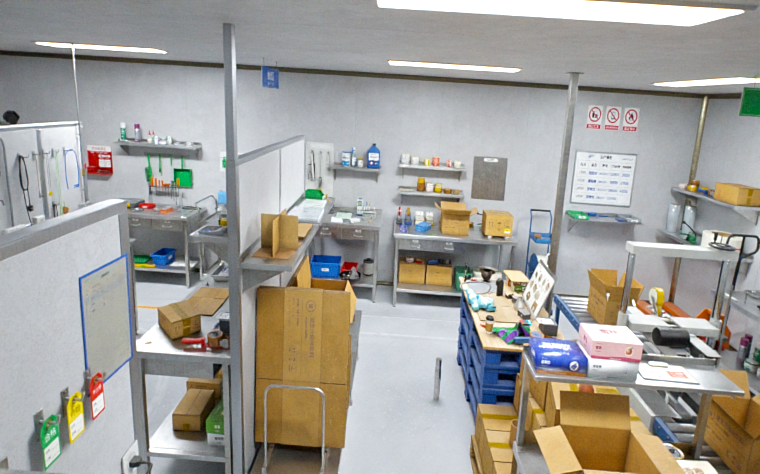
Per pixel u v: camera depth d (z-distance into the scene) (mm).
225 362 2663
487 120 5741
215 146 5921
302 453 3023
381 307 5510
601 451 2045
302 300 2896
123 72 5777
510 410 3129
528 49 2571
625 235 5965
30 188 3671
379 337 4810
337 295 2886
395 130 5804
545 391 2719
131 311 1511
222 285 3633
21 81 5842
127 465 1514
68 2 1981
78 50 4957
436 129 5784
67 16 2411
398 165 5889
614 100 5642
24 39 3980
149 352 2667
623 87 5388
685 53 2328
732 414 2532
